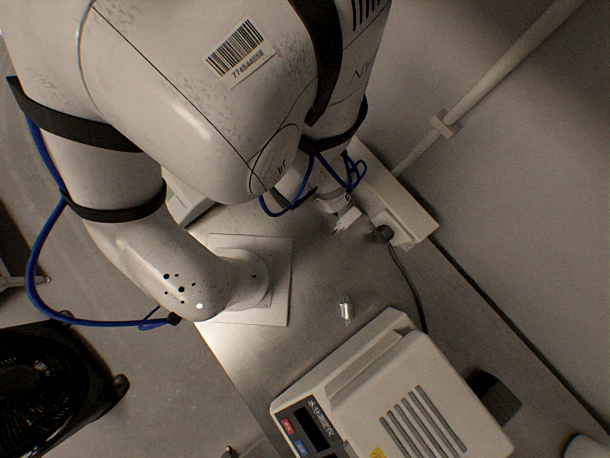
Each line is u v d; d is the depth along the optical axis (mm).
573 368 472
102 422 1170
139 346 1238
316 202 538
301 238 522
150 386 1201
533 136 277
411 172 492
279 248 505
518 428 448
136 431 1162
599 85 213
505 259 433
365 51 116
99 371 1195
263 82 83
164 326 1258
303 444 397
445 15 273
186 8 81
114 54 84
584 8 194
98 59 86
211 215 533
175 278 216
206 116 80
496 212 384
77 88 103
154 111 84
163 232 236
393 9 315
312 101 116
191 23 80
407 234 427
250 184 104
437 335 481
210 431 1160
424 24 296
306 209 535
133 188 204
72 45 89
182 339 1244
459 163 382
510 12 229
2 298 1290
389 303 494
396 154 494
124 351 1234
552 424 450
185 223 506
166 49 80
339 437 376
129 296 1289
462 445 300
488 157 336
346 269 508
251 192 112
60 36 90
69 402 974
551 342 475
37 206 1393
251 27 79
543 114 257
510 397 430
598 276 319
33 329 1122
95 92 96
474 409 309
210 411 1177
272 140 94
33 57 107
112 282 1304
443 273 506
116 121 101
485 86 267
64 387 1042
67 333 1230
